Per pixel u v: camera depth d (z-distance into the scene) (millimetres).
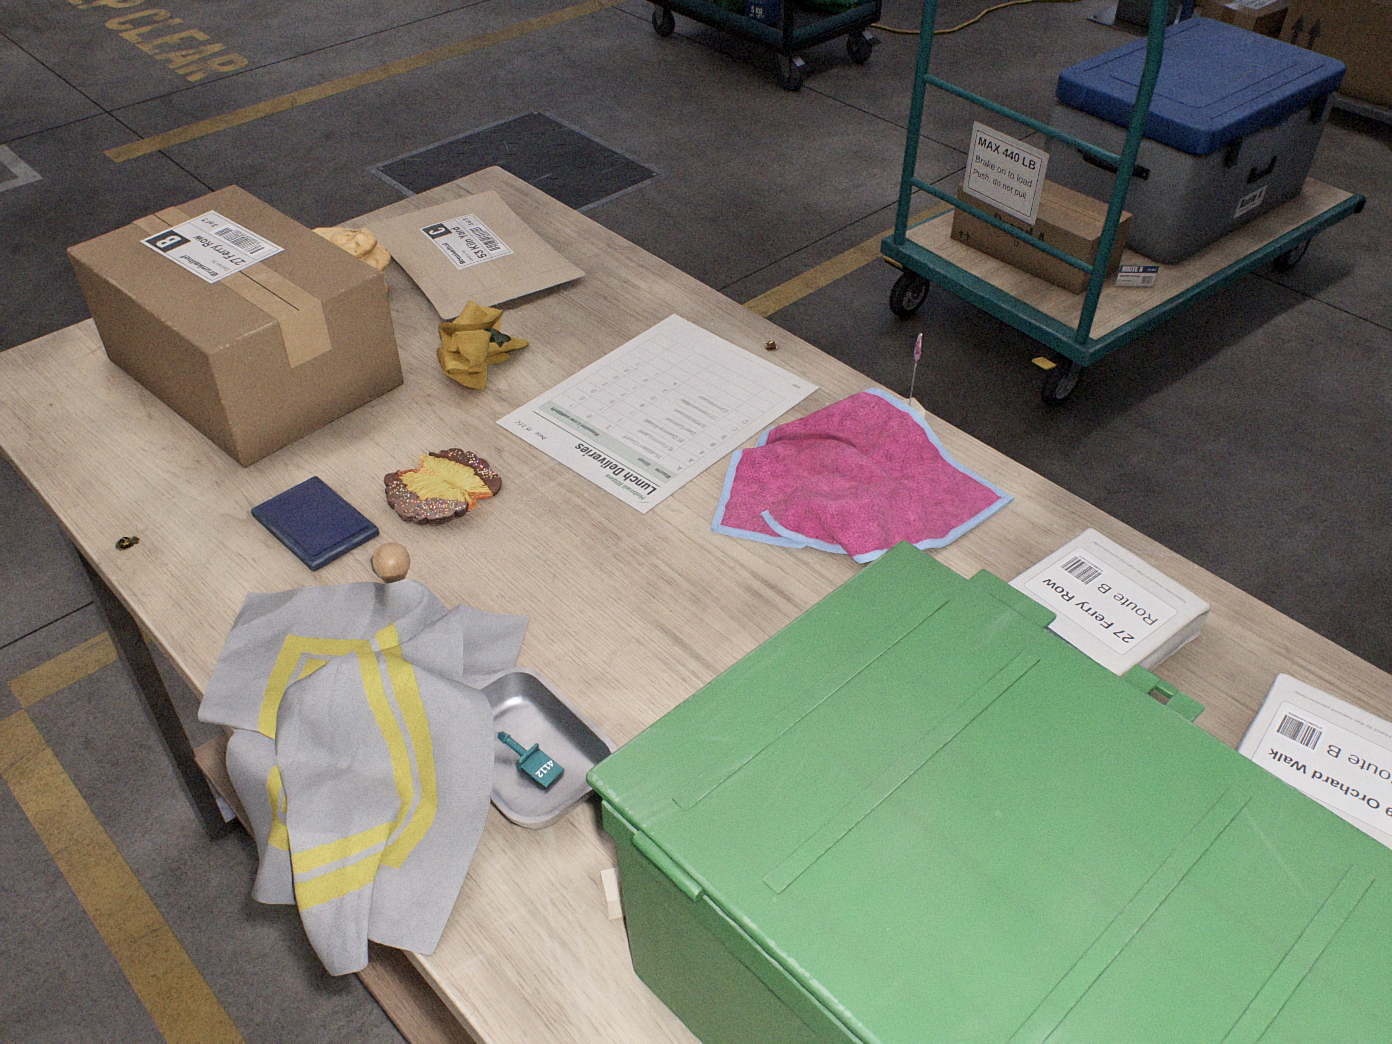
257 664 1032
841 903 630
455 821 903
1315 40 3788
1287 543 2438
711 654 1046
